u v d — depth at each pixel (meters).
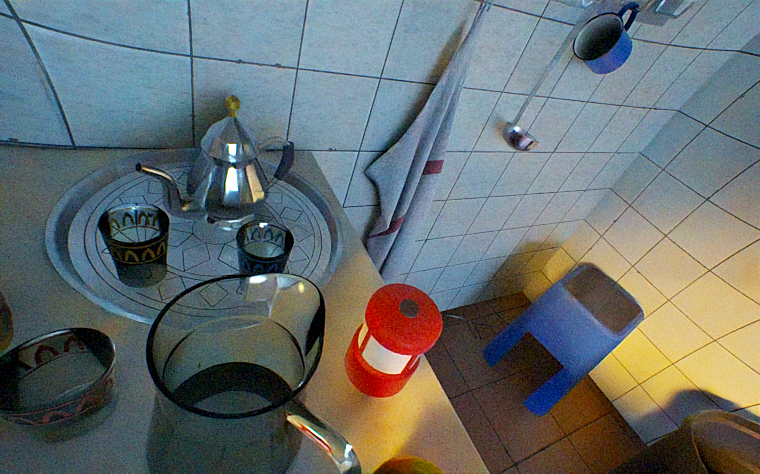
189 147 0.619
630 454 1.381
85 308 0.416
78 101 0.538
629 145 1.261
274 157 0.700
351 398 0.432
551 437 1.332
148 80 0.551
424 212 0.922
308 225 0.597
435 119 0.756
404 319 0.380
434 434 0.431
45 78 0.513
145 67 0.539
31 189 0.503
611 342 1.141
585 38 0.836
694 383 1.279
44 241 0.436
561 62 0.866
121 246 0.382
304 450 0.381
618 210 1.409
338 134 0.751
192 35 0.535
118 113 0.566
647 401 1.401
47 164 0.538
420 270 1.268
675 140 1.240
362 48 0.649
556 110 0.978
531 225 1.372
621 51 0.793
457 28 0.697
